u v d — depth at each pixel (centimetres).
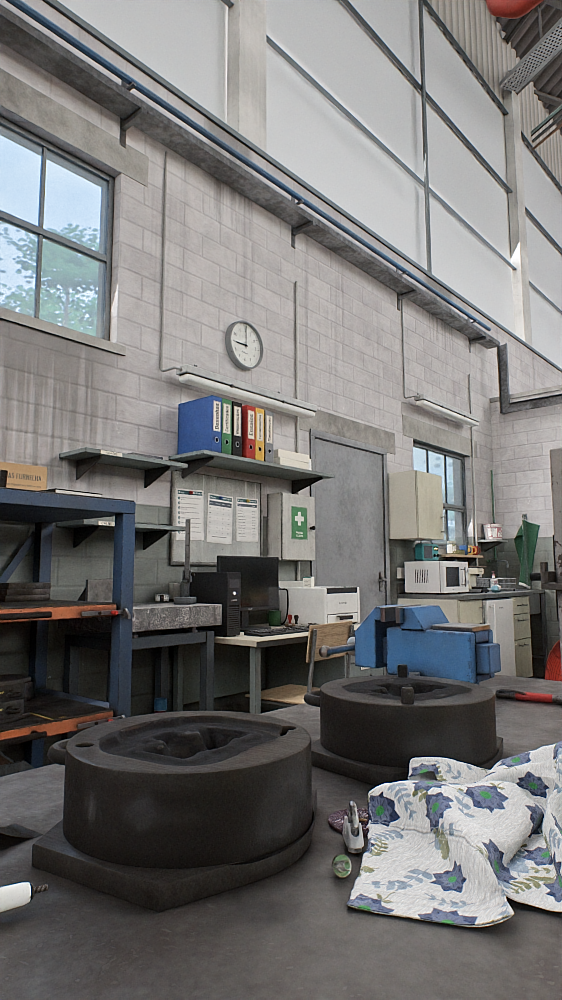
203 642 311.7
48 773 61.3
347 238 526.5
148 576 346.9
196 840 38.5
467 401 677.8
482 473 691.6
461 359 675.3
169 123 361.3
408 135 654.4
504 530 699.9
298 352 459.7
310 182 515.8
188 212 392.3
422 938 33.5
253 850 39.7
